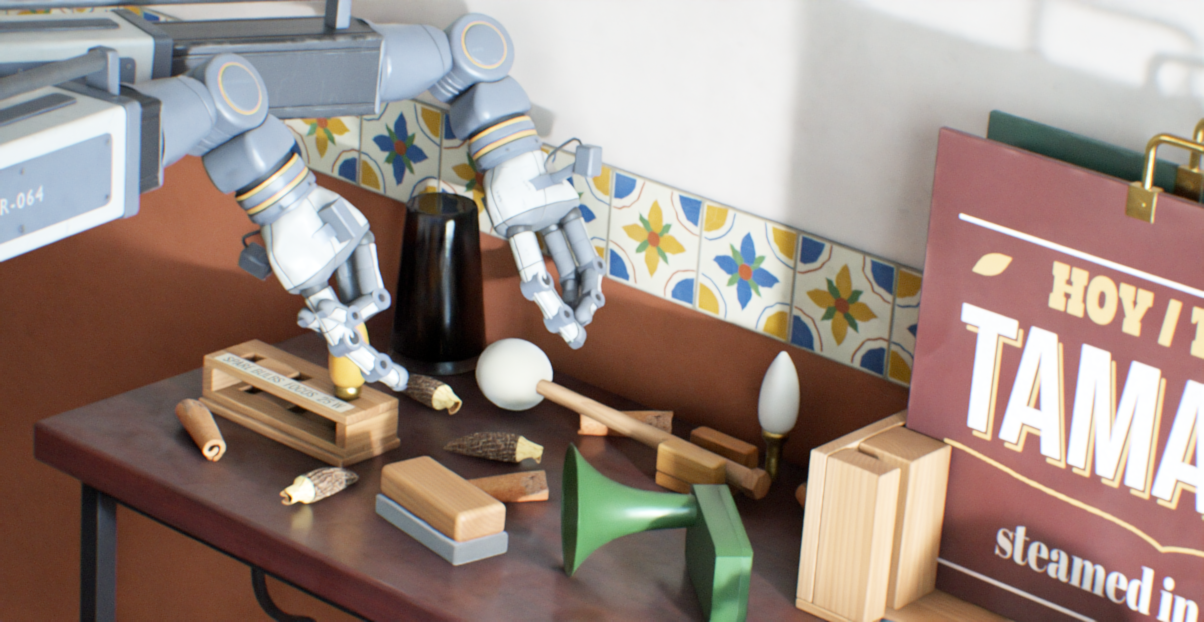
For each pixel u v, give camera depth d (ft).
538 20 8.986
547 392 8.809
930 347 7.808
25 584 11.210
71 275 10.635
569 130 9.006
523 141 8.811
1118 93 7.785
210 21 8.537
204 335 10.257
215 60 7.929
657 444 8.576
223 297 10.153
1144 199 7.301
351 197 9.656
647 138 8.822
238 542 8.159
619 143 8.894
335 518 8.173
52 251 10.672
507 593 7.840
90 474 8.498
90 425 8.613
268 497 8.263
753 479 8.381
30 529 11.115
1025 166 7.499
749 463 8.487
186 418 8.574
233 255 10.074
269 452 8.531
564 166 9.033
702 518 7.845
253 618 10.428
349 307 8.057
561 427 8.831
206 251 10.155
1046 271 7.529
